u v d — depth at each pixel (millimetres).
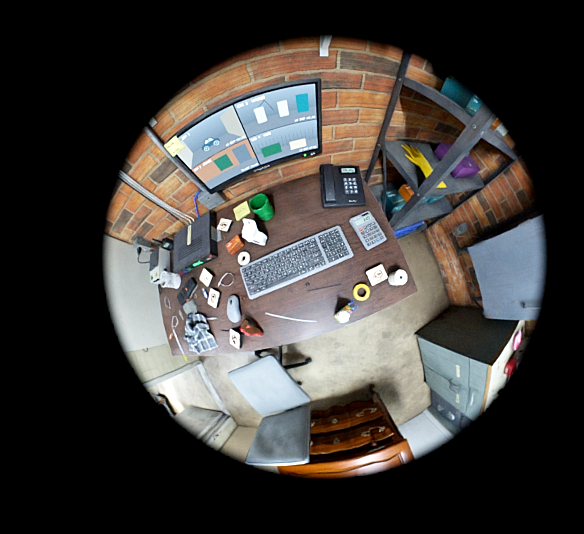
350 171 568
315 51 114
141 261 412
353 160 632
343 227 573
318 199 605
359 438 403
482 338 471
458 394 432
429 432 479
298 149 405
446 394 563
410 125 432
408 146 514
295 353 1096
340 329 1153
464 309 933
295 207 595
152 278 419
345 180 567
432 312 1166
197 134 193
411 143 524
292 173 601
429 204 865
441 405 657
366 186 625
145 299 386
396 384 989
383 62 146
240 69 110
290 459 189
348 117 381
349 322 487
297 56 123
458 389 449
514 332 270
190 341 415
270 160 407
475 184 485
